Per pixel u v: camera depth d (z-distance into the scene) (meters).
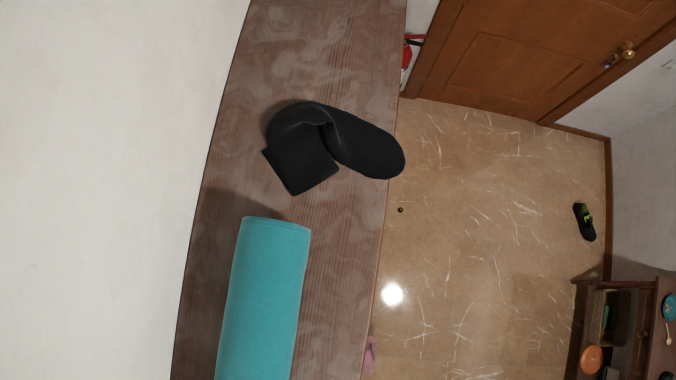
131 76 0.247
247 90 0.451
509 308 2.075
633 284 1.508
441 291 2.099
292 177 0.423
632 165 1.954
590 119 2.044
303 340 0.398
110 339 0.261
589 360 1.783
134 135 0.268
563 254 2.131
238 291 0.341
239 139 0.440
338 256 0.415
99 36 0.199
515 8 1.304
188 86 0.350
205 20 0.353
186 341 0.397
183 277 0.413
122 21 0.218
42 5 0.144
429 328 2.060
